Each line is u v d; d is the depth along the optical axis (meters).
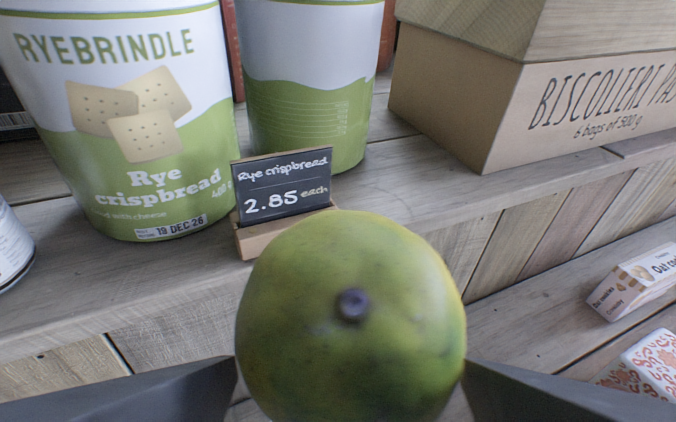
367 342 0.085
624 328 0.529
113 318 0.208
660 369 0.327
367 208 0.295
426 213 0.294
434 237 0.382
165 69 0.184
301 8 0.233
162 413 0.071
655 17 0.306
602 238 0.658
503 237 0.463
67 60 0.163
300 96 0.272
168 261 0.235
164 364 0.314
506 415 0.083
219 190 0.253
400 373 0.084
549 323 0.528
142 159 0.204
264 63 0.265
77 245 0.242
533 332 0.514
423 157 0.373
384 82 0.569
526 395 0.074
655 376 0.321
